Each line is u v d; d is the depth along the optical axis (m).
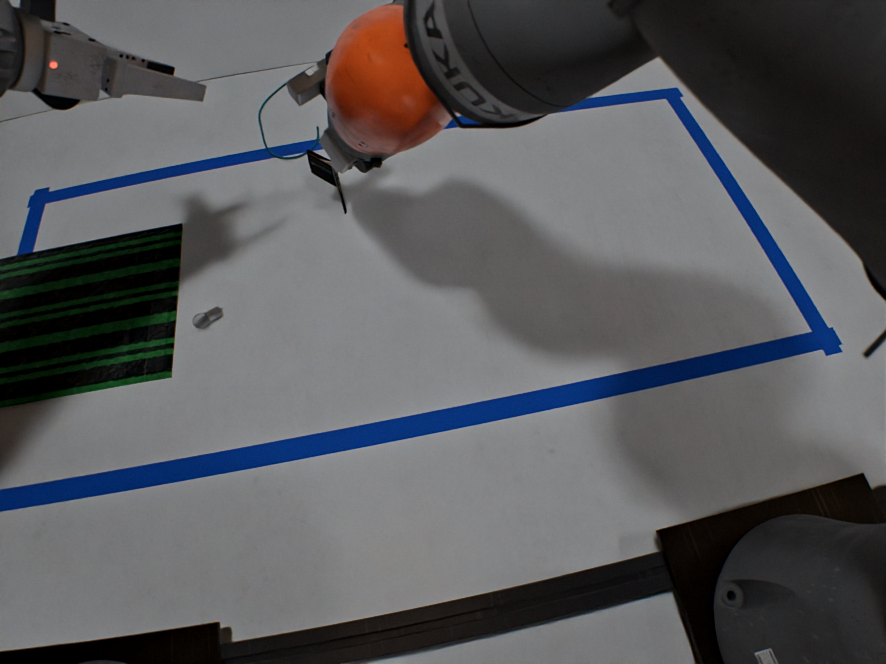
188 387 0.726
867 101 0.137
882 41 0.124
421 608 0.553
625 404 0.707
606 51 0.286
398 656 0.564
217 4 0.945
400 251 0.838
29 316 0.783
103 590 0.595
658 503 0.642
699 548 0.571
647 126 0.980
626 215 0.870
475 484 0.658
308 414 0.706
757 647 0.473
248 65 1.066
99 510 0.642
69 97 0.437
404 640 0.537
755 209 0.876
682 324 0.767
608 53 0.288
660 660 0.556
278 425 0.698
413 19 0.330
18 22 0.388
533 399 0.712
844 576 0.404
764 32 0.139
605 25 0.274
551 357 0.743
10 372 0.735
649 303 0.785
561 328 0.766
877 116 0.139
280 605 0.590
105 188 0.921
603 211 0.875
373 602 0.592
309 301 0.794
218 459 0.675
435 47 0.322
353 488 0.657
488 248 0.839
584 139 0.962
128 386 0.728
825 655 0.402
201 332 0.770
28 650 0.520
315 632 0.541
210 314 0.766
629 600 0.588
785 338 0.752
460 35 0.299
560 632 0.573
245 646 0.534
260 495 0.653
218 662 0.521
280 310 0.787
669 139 0.962
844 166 0.159
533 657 0.561
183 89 0.521
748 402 0.705
